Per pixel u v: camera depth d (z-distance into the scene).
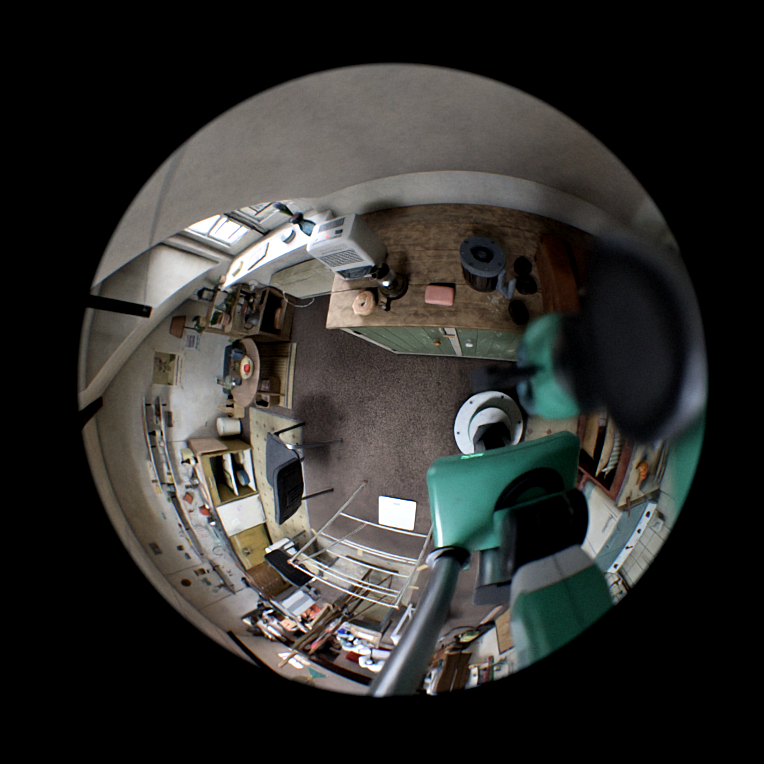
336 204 0.715
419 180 0.545
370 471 1.647
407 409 1.569
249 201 0.316
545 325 0.140
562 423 1.167
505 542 0.173
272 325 1.925
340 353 1.771
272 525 2.134
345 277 0.785
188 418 1.610
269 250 0.870
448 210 0.667
